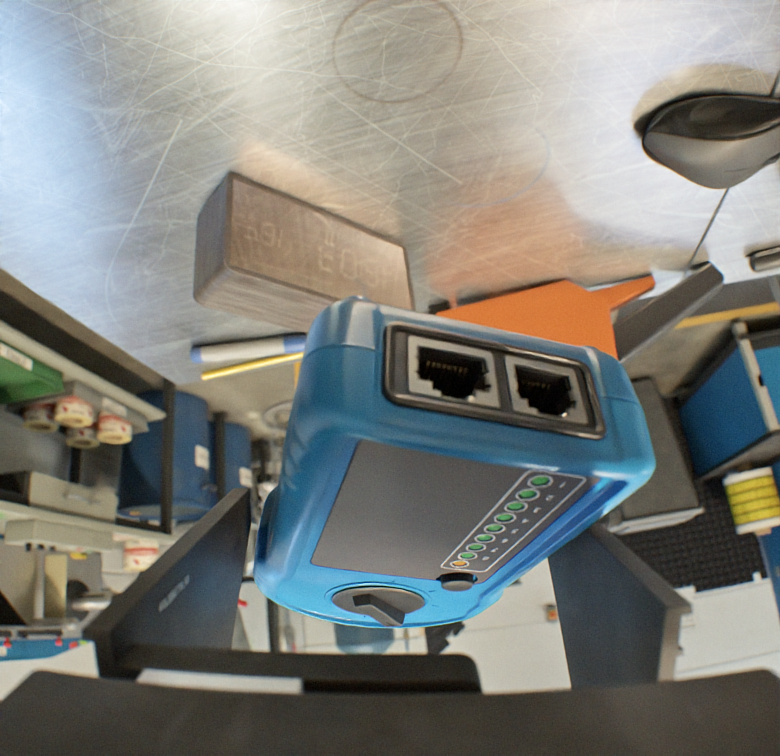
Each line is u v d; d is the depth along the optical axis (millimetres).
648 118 319
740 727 51
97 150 295
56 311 1965
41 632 1770
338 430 84
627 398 102
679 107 300
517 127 320
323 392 86
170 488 2404
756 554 3296
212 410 3124
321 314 100
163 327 495
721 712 54
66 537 1695
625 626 91
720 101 294
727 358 2795
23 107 257
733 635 4422
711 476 3413
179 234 377
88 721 53
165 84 263
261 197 338
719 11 248
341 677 71
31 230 348
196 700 59
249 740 53
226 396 2948
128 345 518
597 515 105
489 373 97
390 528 115
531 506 107
